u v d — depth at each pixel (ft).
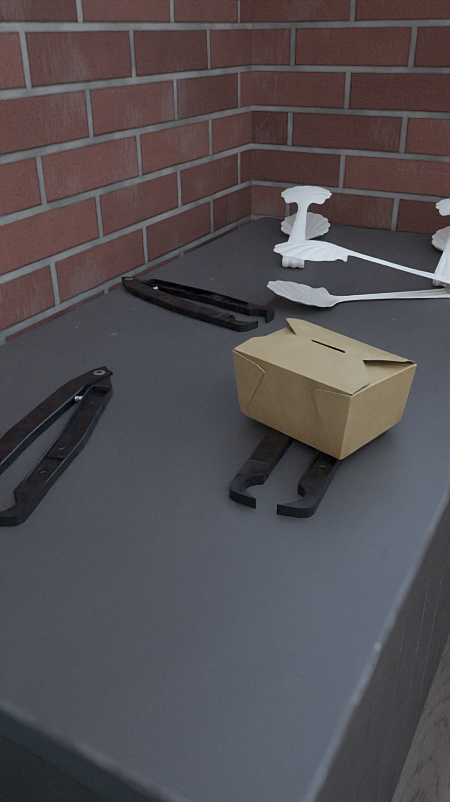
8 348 2.576
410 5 3.594
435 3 3.535
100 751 1.128
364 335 2.639
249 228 4.085
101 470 1.850
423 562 1.551
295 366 1.841
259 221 4.231
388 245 3.727
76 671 1.269
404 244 3.740
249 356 1.921
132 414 2.119
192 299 3.006
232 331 2.692
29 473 1.789
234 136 4.138
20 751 1.293
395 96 3.817
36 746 1.202
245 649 1.309
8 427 2.059
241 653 1.301
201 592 1.443
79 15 2.813
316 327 2.055
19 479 1.818
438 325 2.718
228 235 3.952
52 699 1.216
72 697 1.219
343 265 3.423
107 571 1.503
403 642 1.977
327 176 4.196
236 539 1.592
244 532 1.614
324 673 1.258
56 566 1.520
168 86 3.450
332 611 1.391
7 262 2.769
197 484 1.787
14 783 1.373
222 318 2.733
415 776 2.997
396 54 3.725
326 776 1.095
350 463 1.864
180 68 3.505
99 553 1.556
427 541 1.584
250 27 4.020
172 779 1.083
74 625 1.368
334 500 1.719
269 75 4.109
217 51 3.770
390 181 4.025
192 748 1.129
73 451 1.887
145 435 2.008
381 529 1.617
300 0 3.847
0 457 1.858
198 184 3.902
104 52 2.991
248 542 1.582
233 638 1.333
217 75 3.824
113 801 1.151
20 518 1.645
